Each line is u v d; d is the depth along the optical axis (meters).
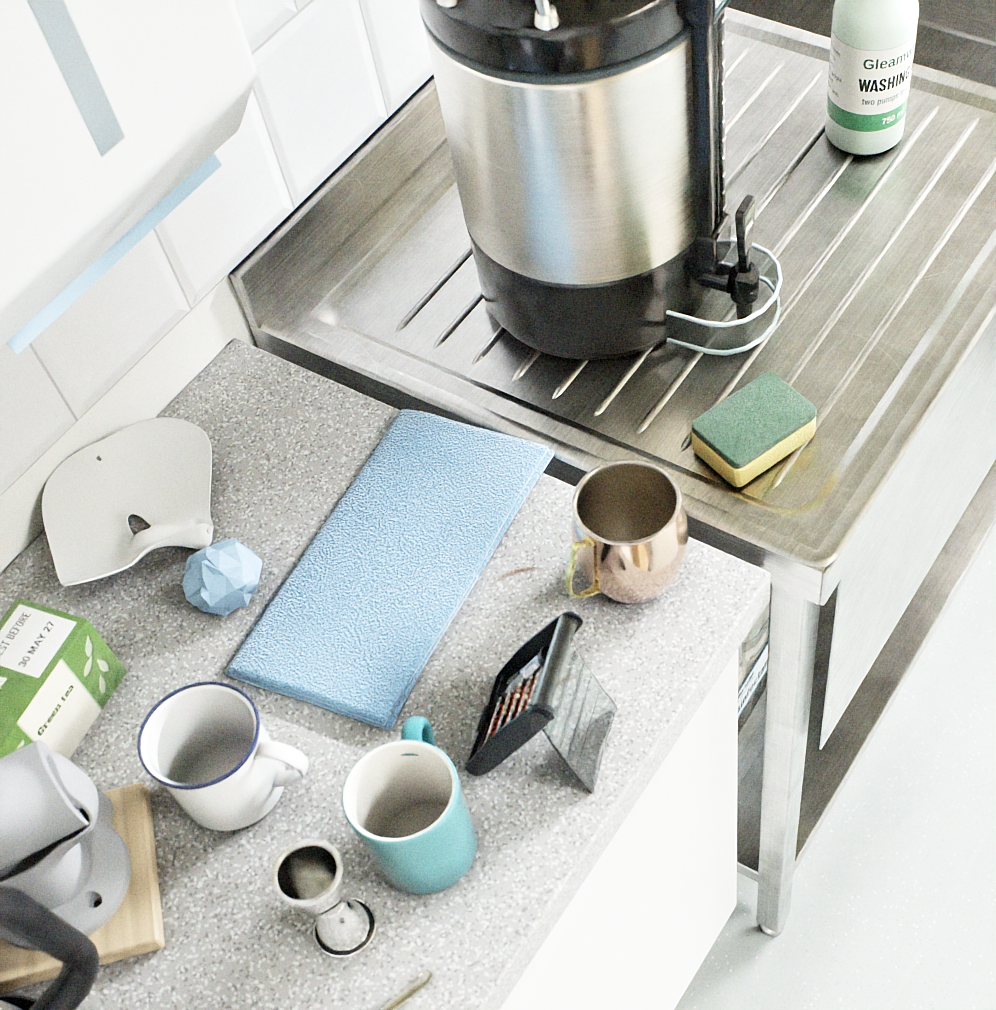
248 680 1.056
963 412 1.321
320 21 1.173
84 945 0.849
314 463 1.172
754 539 1.103
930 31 2.014
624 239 1.100
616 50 0.957
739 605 1.072
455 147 1.085
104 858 0.954
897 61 1.254
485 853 0.975
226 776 0.928
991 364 1.341
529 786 1.001
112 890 0.947
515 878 0.964
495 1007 0.943
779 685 1.294
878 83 1.268
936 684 2.070
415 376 1.218
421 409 1.220
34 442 1.097
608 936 1.247
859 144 1.327
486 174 1.069
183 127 0.928
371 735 1.031
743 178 1.337
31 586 1.122
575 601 1.083
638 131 1.020
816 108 1.385
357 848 0.983
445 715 1.036
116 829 0.985
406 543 1.109
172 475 1.162
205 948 0.951
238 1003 0.929
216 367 1.238
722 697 1.235
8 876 0.898
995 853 1.924
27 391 1.069
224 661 1.073
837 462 1.148
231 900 0.968
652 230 1.105
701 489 1.134
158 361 1.190
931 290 1.244
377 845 0.885
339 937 0.926
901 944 1.864
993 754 2.004
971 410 1.353
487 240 1.139
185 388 1.227
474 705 1.039
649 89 0.996
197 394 1.222
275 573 1.114
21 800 0.845
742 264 1.173
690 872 1.430
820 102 1.389
